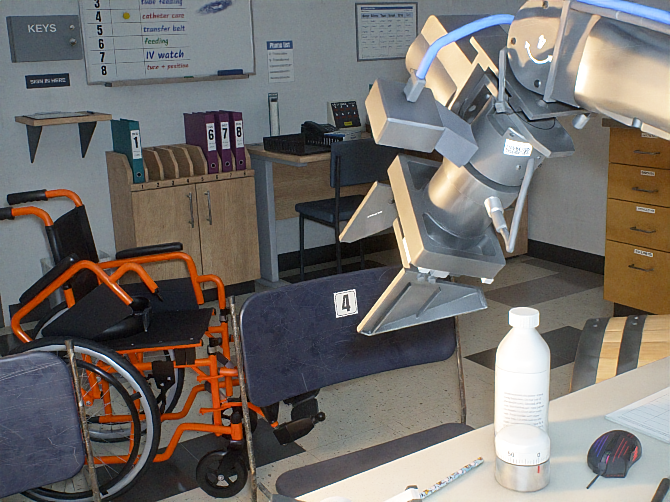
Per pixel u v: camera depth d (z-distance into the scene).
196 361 2.328
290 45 4.537
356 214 0.700
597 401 1.186
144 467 2.328
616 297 3.637
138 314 2.590
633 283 3.548
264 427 2.824
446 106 0.598
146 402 2.286
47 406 1.340
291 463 2.574
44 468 1.343
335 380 1.697
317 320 1.670
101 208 4.140
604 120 3.494
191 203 3.984
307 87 4.645
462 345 3.500
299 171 4.520
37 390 1.332
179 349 2.313
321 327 1.675
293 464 2.567
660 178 3.351
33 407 1.330
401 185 0.640
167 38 4.149
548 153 0.548
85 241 2.502
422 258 0.600
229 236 4.175
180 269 4.063
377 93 0.550
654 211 3.400
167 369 2.326
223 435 2.721
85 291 2.443
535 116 0.531
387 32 4.862
